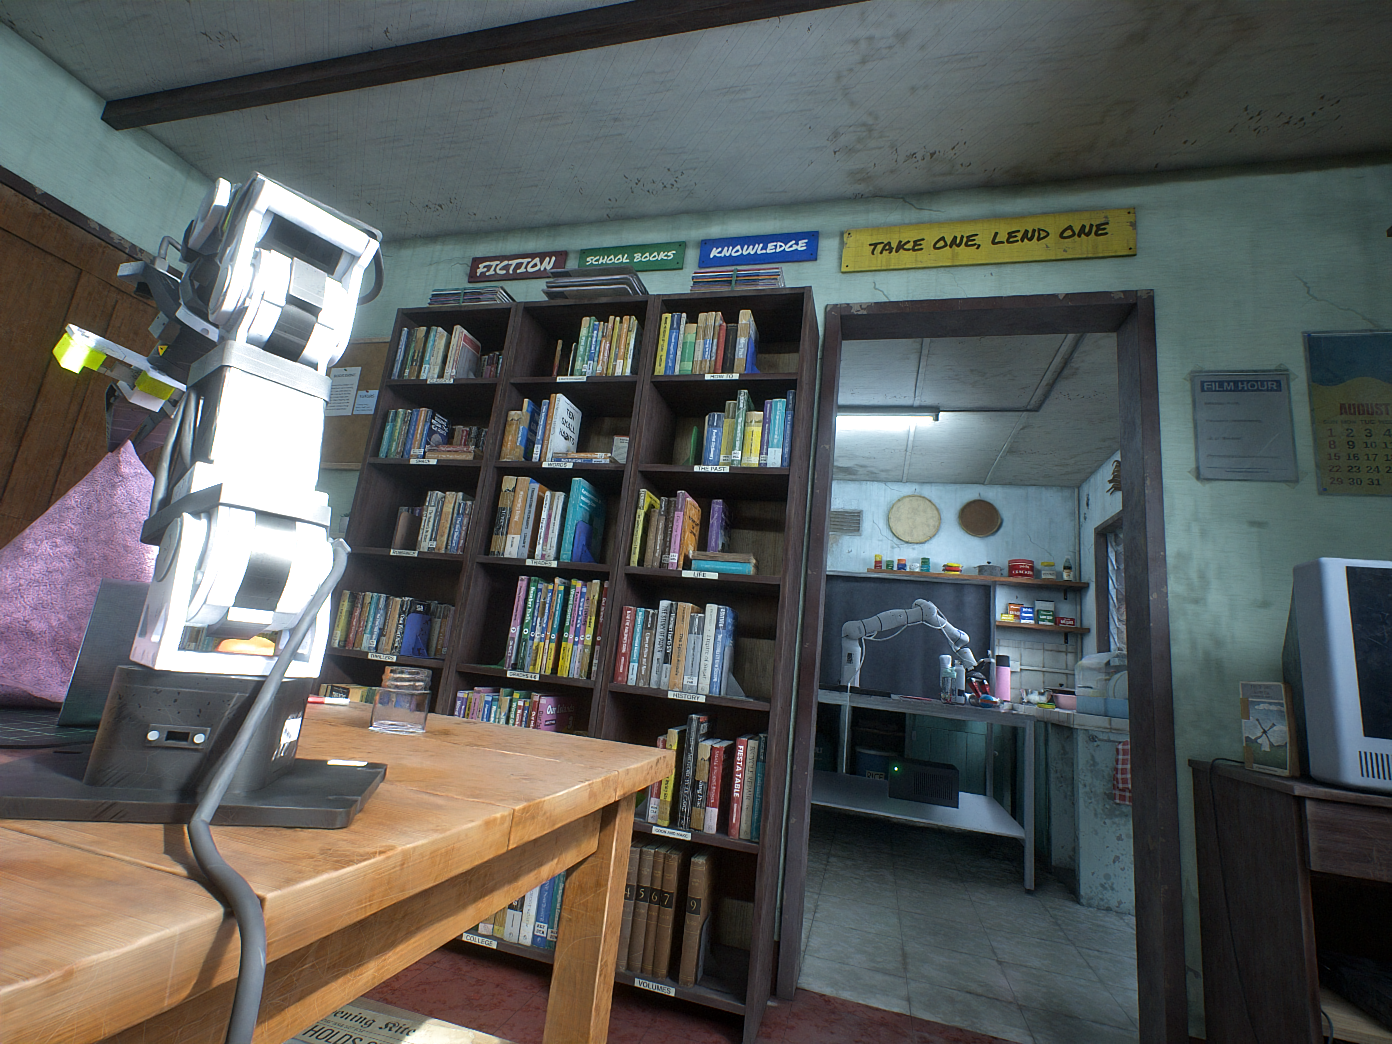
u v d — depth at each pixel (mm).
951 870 3056
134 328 2243
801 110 1873
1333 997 1243
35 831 273
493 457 1979
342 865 273
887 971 1910
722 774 1626
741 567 1708
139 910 214
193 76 1995
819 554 1929
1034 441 4085
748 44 1692
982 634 4208
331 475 2509
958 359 3180
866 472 5066
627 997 1603
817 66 1732
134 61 1964
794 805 1783
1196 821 1539
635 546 1807
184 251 585
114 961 188
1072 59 1636
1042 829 3324
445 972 1624
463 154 2193
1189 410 1766
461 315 2192
